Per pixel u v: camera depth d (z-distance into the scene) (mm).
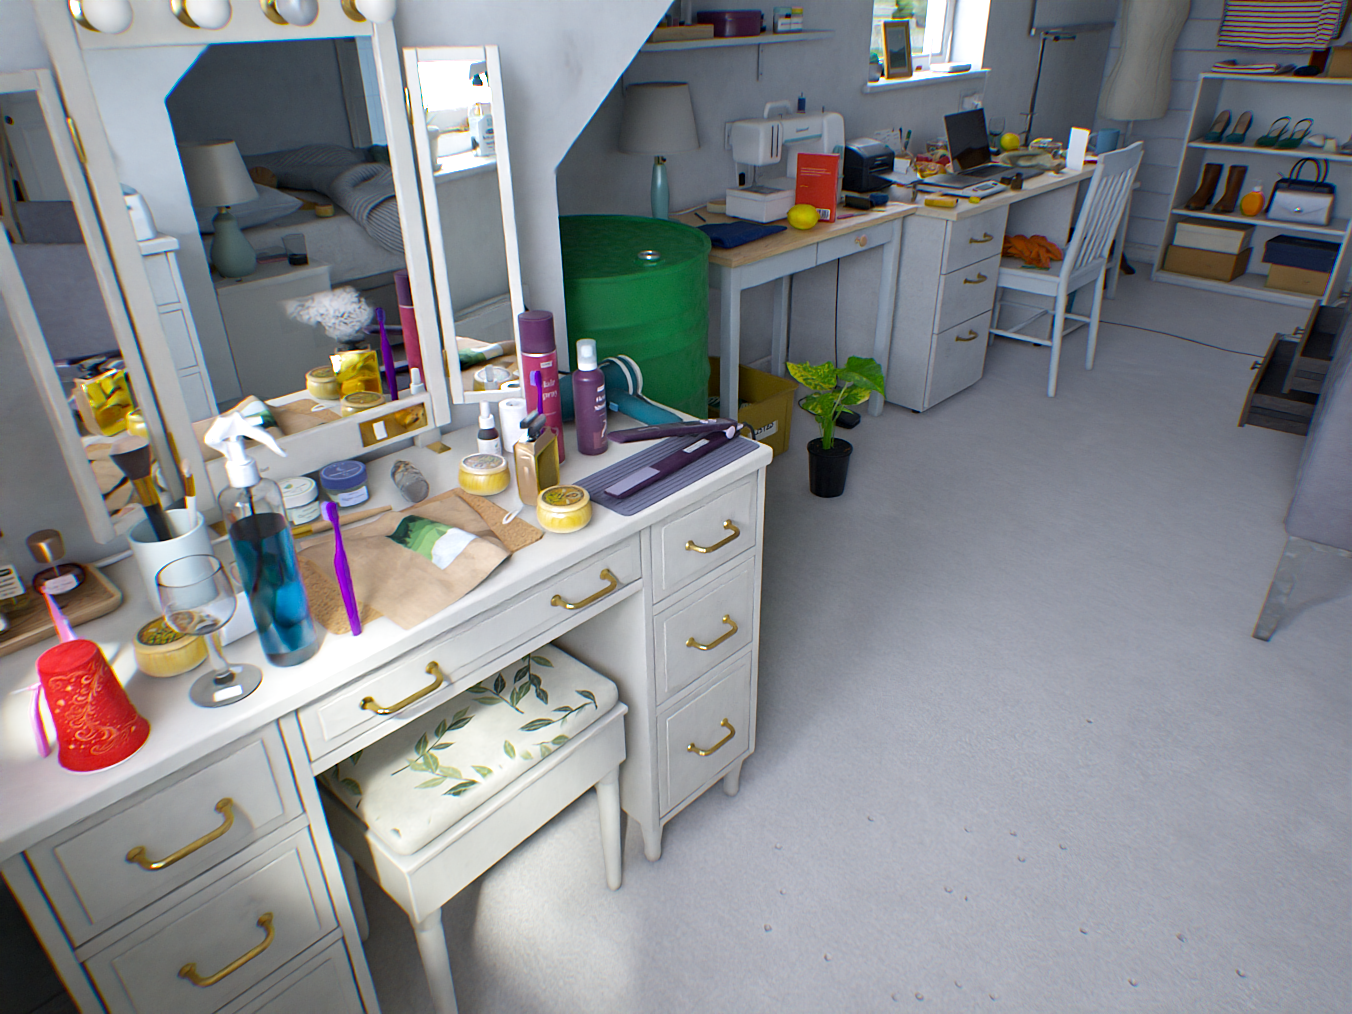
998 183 3285
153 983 968
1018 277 3442
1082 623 2284
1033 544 2607
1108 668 2134
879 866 1665
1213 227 4626
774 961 1506
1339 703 2021
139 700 949
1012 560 2536
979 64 4091
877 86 3546
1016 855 1682
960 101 4057
